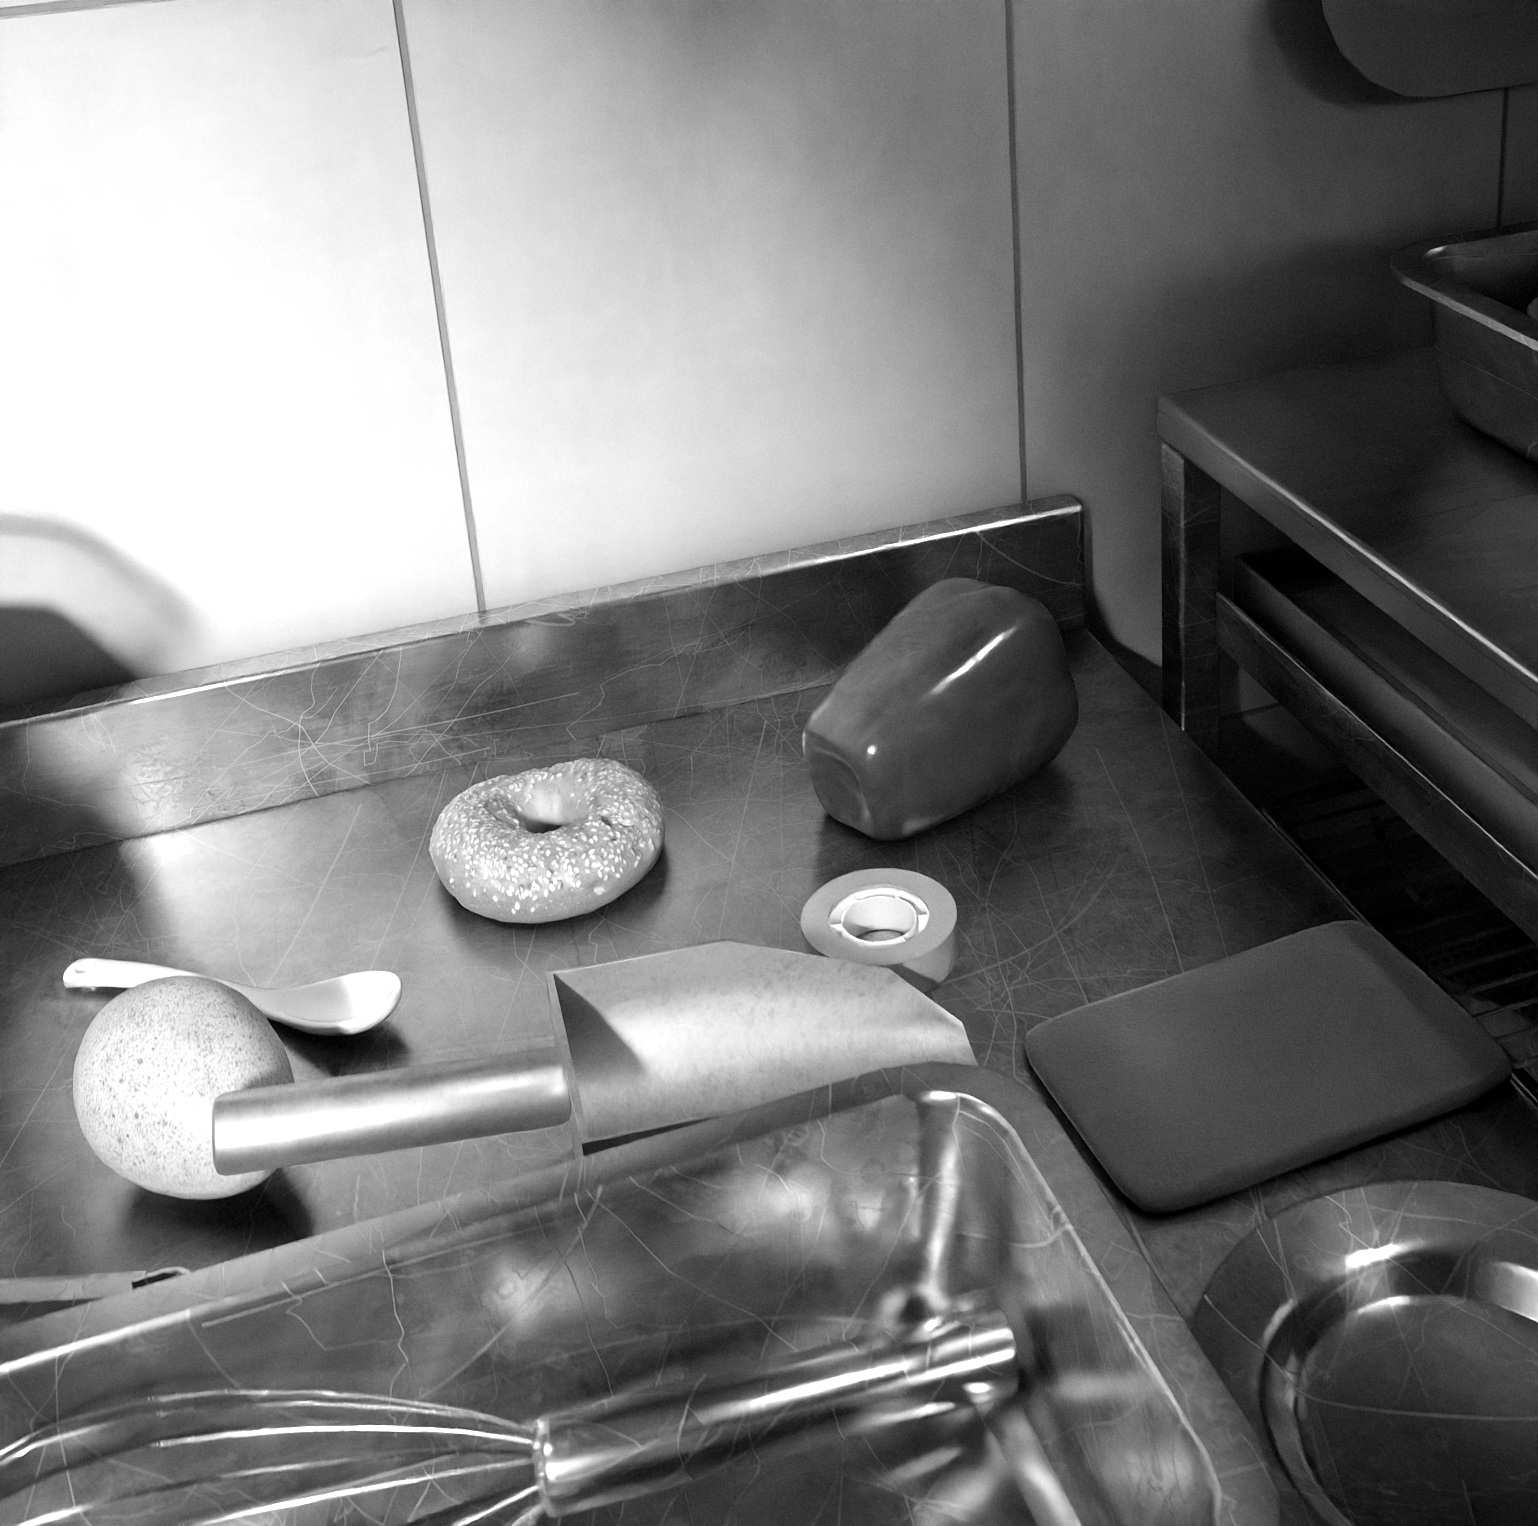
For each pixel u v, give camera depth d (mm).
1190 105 856
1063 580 883
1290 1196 567
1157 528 920
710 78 783
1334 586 851
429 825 776
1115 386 888
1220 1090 598
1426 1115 588
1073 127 841
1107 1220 476
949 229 837
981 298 853
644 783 750
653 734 830
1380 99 886
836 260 825
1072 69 833
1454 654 639
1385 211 905
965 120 824
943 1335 494
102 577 767
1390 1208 541
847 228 822
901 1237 529
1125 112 847
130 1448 464
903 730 729
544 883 701
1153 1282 458
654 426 822
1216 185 873
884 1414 482
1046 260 857
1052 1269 484
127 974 683
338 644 794
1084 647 878
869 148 814
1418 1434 488
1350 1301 524
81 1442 464
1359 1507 471
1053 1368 487
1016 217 847
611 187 784
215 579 782
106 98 713
